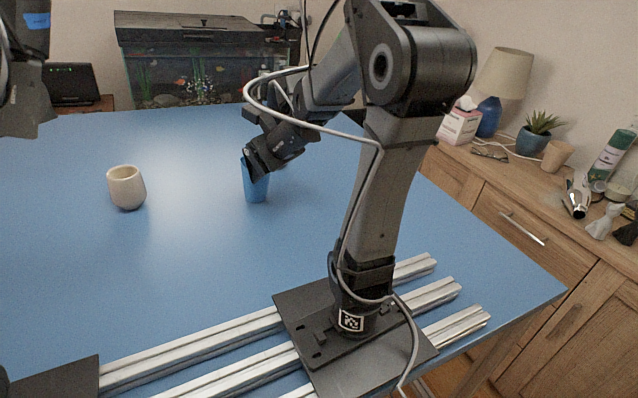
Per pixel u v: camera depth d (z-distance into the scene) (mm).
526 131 1281
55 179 776
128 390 440
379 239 406
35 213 680
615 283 901
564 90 1295
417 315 585
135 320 519
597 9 1161
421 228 781
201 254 642
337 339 481
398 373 461
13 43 298
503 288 659
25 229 643
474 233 789
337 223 762
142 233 669
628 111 1134
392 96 279
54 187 752
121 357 473
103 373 426
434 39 273
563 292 670
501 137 1467
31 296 532
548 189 1141
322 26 374
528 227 1091
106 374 429
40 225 656
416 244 735
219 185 829
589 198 1008
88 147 901
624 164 1169
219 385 429
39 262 586
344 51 363
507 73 1255
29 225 653
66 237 639
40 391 396
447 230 786
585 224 996
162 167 864
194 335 479
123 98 1522
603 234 932
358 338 479
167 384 451
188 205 754
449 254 721
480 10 1544
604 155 1131
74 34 1321
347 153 1039
